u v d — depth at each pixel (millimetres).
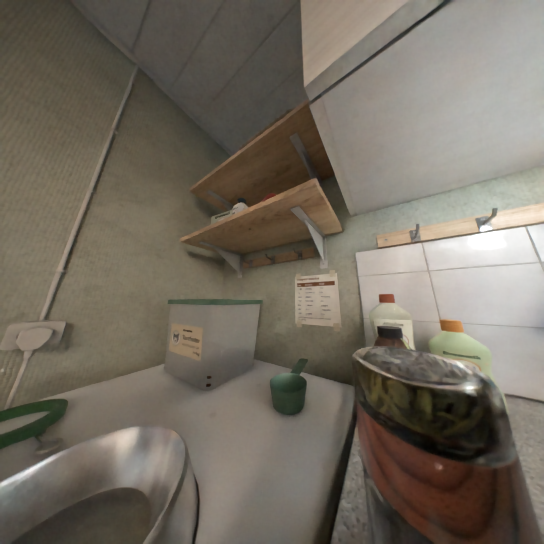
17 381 292
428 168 304
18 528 126
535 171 302
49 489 142
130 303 477
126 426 243
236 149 911
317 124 229
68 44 438
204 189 612
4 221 329
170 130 647
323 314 462
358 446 169
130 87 540
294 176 548
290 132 405
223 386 356
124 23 497
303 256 528
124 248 481
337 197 523
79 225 408
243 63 581
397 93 194
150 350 502
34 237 356
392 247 397
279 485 165
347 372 400
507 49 160
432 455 61
